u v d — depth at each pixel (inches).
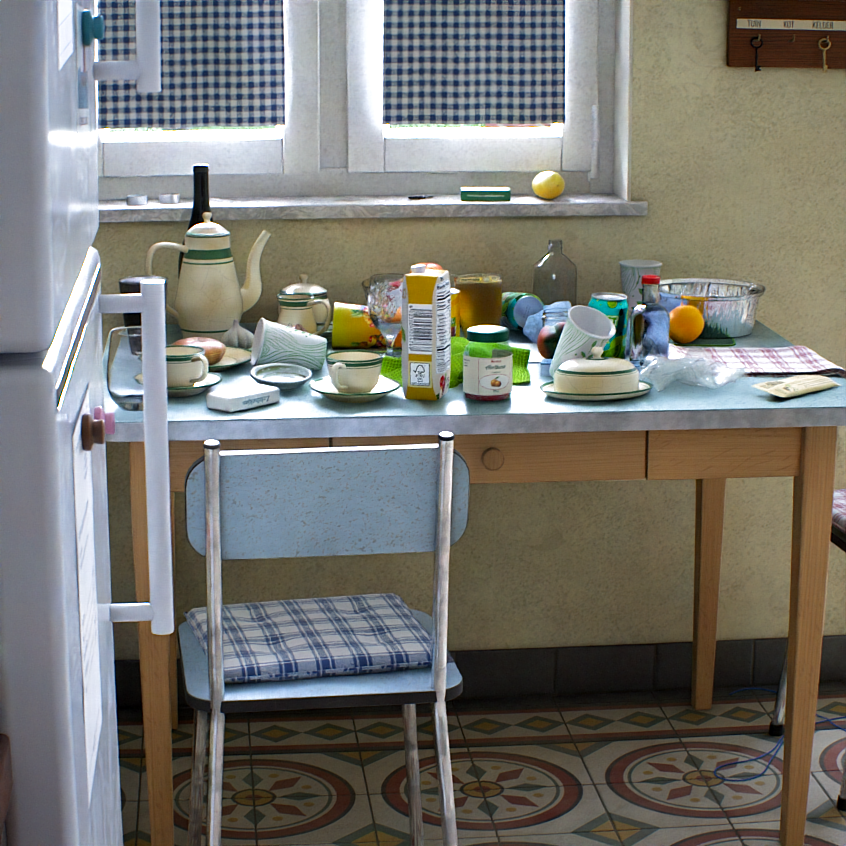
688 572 155.78
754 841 129.84
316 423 116.71
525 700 155.77
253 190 151.14
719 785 139.06
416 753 122.21
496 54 149.41
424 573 153.70
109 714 73.42
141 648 120.94
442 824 108.45
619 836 131.11
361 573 153.22
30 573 53.11
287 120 149.37
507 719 151.85
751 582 156.49
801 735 126.61
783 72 147.75
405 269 148.35
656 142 148.03
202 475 101.72
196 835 121.69
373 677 109.18
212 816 106.29
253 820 133.65
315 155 150.16
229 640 111.66
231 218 145.73
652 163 148.35
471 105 149.69
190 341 130.74
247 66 147.27
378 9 148.17
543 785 139.46
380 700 106.90
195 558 151.70
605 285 150.07
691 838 130.51
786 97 148.19
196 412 118.01
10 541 52.87
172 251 146.39
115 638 152.50
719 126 148.21
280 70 148.15
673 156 148.38
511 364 120.54
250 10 146.49
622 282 146.04
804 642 125.07
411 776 122.57
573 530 154.09
